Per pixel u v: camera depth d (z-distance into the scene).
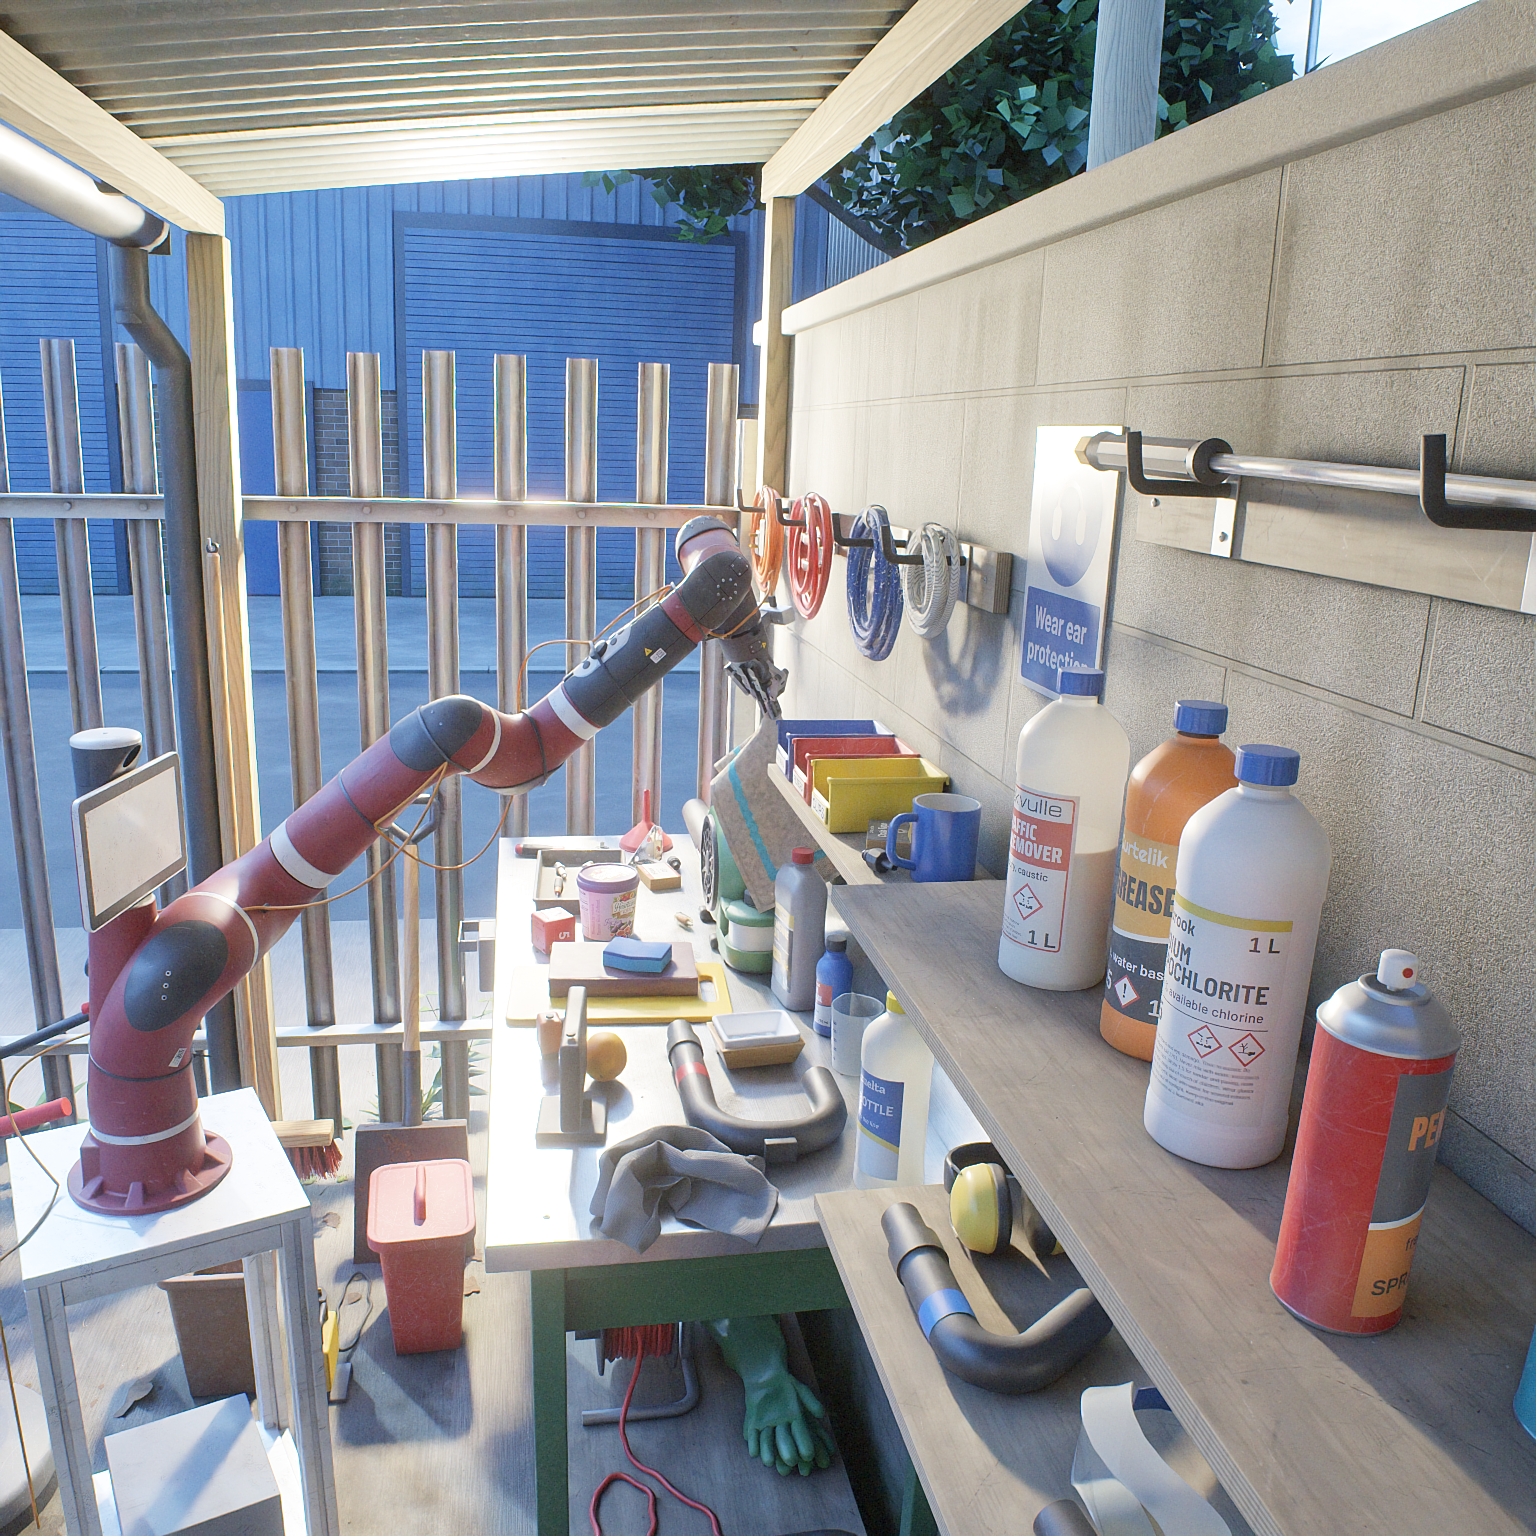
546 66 1.749
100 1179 1.605
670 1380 2.159
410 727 1.691
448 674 2.812
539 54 1.681
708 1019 1.955
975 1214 1.176
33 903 2.766
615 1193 1.420
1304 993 0.735
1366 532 0.802
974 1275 1.181
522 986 2.032
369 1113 3.204
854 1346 2.178
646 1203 1.472
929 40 1.515
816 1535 1.361
